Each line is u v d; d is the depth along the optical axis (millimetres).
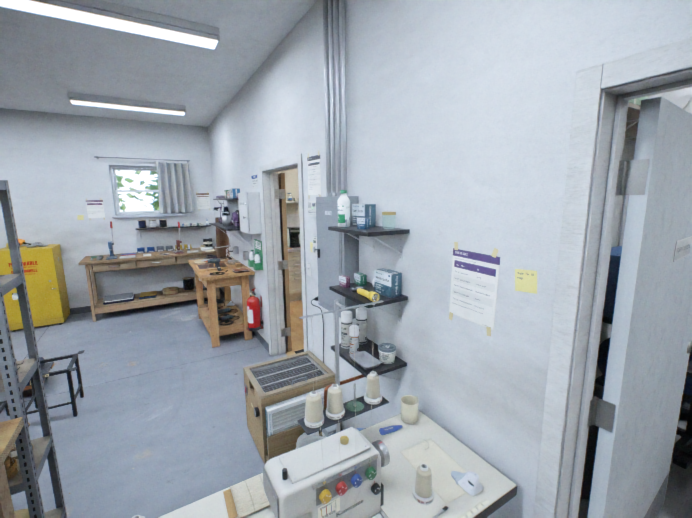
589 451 1875
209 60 3051
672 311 1366
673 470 2150
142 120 5320
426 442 1369
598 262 995
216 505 1099
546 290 1064
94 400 2975
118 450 2377
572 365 1018
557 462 1073
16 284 1528
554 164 1008
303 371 2435
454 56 1280
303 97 2449
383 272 1649
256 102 3397
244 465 2230
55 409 2853
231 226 4232
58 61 3035
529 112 1057
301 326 4637
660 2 776
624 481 1260
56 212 4968
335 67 2028
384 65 1637
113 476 2154
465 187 1294
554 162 1007
